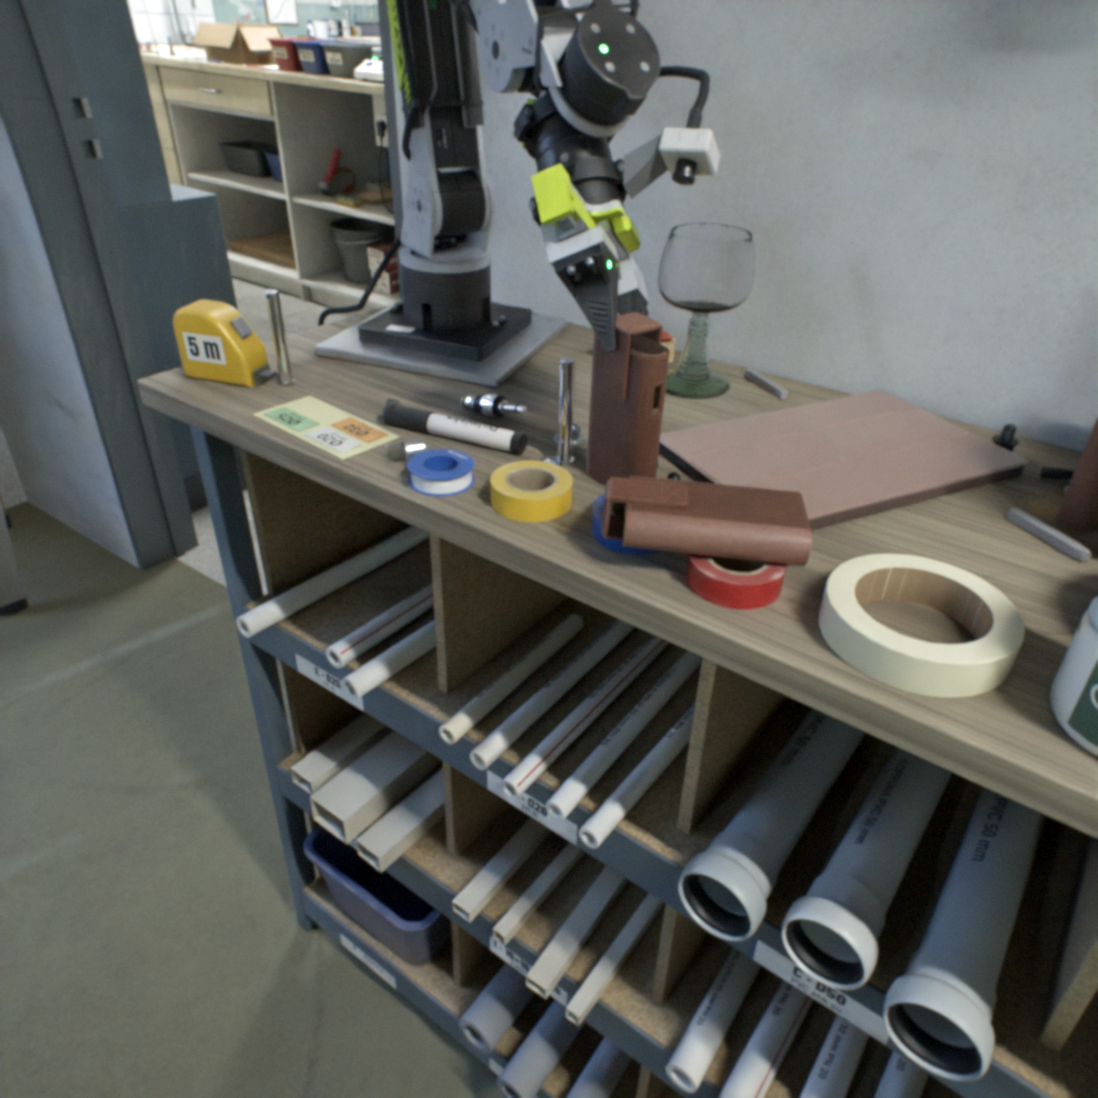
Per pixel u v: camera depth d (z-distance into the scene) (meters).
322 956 1.283
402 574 1.042
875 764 0.805
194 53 4.069
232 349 0.785
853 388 0.841
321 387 0.812
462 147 0.811
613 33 0.571
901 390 0.815
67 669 1.798
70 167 1.670
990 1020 0.576
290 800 1.169
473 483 0.661
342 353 0.869
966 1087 0.609
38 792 1.527
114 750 1.613
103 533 2.149
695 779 0.693
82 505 2.151
